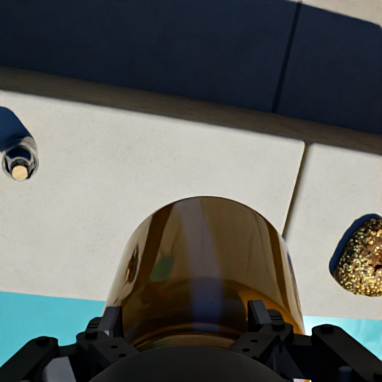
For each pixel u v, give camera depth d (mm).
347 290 868
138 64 1233
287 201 818
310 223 837
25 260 751
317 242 849
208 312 294
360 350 212
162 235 363
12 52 1164
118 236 773
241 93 1306
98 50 1205
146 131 741
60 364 233
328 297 882
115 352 209
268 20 1272
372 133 1387
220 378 138
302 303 873
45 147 716
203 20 1239
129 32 1209
